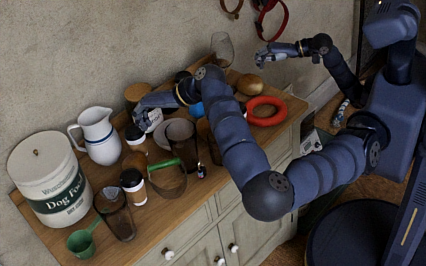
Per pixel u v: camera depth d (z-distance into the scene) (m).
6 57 1.020
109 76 1.326
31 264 1.376
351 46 2.616
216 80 0.876
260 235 1.630
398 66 0.962
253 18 1.750
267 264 1.840
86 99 1.295
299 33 2.073
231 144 0.777
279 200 0.708
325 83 2.513
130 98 1.268
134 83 1.420
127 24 1.289
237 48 1.757
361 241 1.566
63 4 1.086
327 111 2.557
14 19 0.990
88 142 1.212
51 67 1.147
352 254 1.530
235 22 1.675
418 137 1.026
